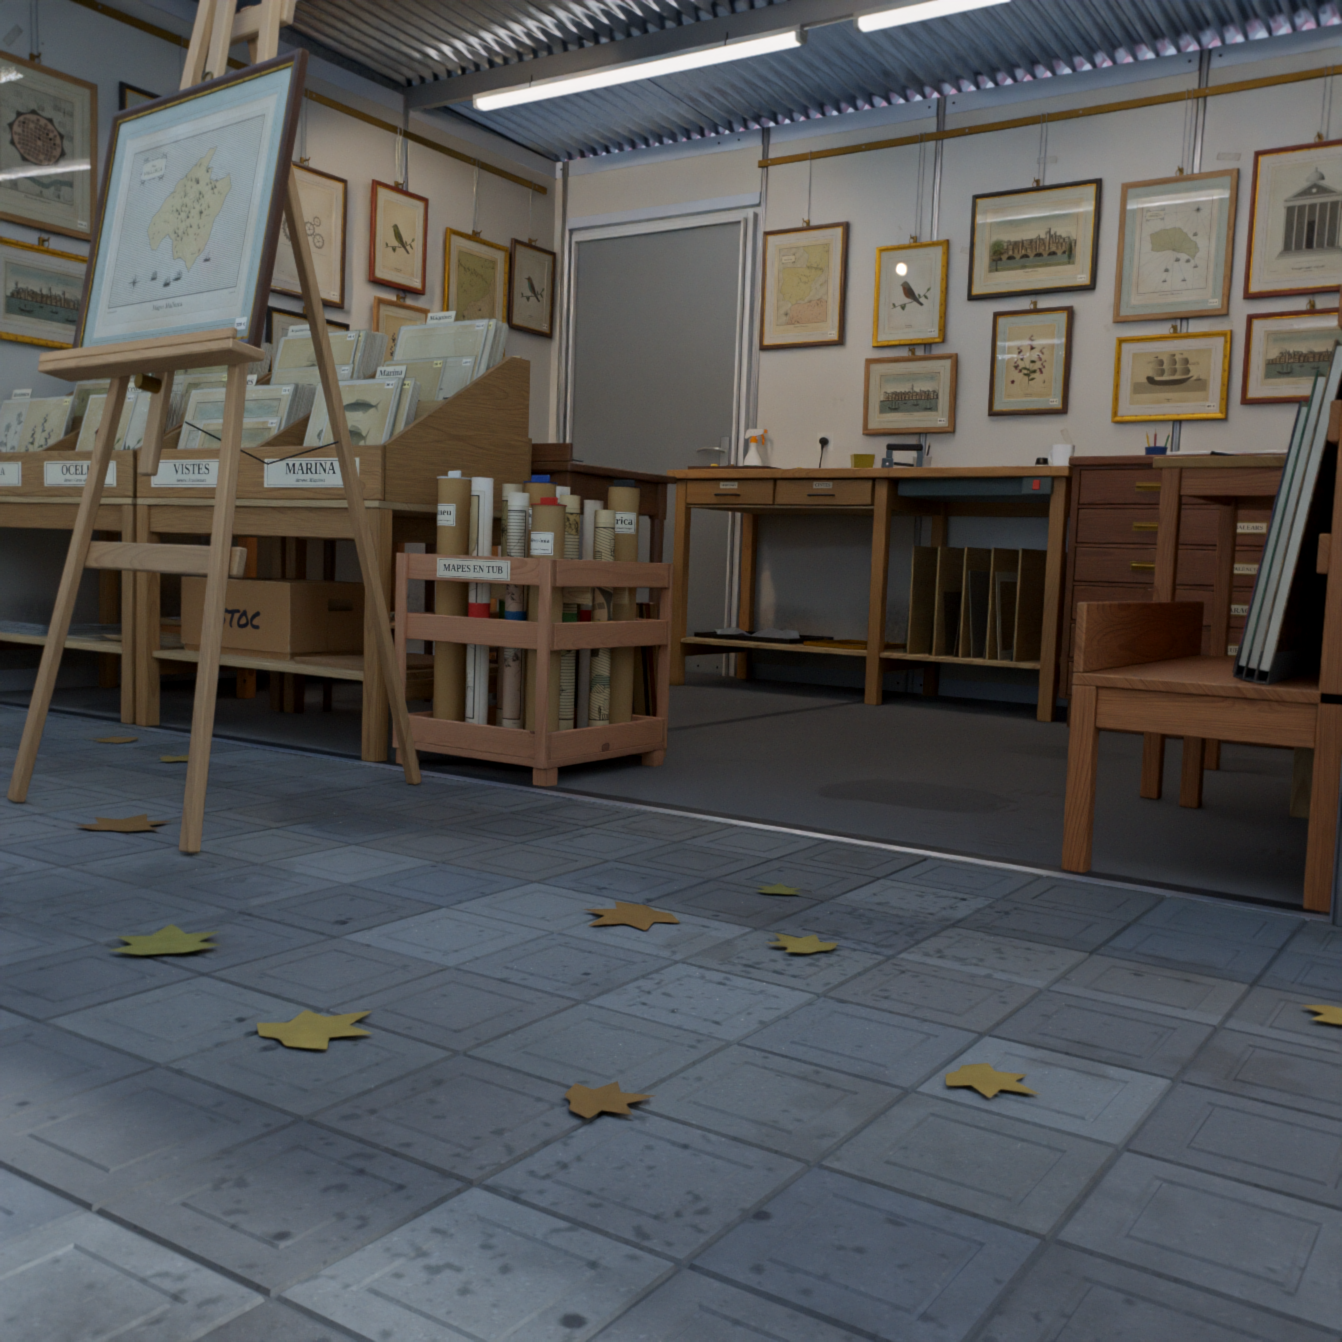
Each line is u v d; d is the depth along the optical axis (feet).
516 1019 4.743
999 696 17.601
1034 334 17.036
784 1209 3.423
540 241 21.053
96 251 8.378
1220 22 15.368
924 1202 3.493
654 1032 4.663
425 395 11.549
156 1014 4.677
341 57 17.575
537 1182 3.520
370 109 17.975
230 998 4.864
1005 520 17.455
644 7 15.766
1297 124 15.384
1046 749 12.767
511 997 4.985
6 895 6.170
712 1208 3.414
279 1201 3.372
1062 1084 4.340
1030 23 15.744
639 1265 3.126
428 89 18.274
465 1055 4.408
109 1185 3.431
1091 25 15.525
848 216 18.492
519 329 20.642
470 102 19.106
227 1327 2.833
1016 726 14.634
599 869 7.089
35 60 14.162
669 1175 3.586
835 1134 3.887
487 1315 2.901
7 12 13.892
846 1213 3.416
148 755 10.371
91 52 14.665
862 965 5.546
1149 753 10.083
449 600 10.256
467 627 9.923
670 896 6.575
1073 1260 3.235
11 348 14.149
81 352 7.958
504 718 10.156
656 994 5.075
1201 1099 4.272
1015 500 16.463
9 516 13.032
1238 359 15.823
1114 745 13.284
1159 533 9.970
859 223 18.406
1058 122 16.859
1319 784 6.757
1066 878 7.319
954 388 17.630
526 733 9.655
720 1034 4.670
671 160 20.042
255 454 10.984
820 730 13.582
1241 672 7.526
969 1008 5.063
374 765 10.254
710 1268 3.125
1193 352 15.998
